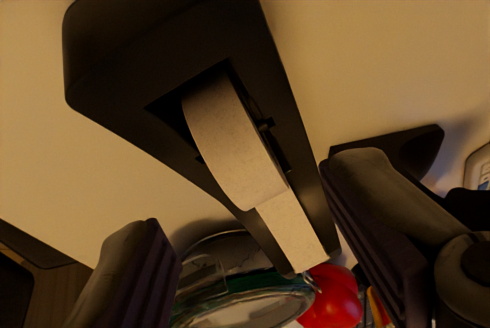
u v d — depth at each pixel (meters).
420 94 0.189
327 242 0.160
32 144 0.138
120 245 0.057
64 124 0.137
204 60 0.074
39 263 0.639
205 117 0.099
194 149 0.109
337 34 0.144
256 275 0.190
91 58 0.062
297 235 0.152
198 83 0.111
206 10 0.060
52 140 0.140
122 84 0.069
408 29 0.151
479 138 0.250
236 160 0.099
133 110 0.079
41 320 1.058
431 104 0.199
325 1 0.130
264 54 0.081
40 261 0.632
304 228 0.150
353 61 0.157
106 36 0.063
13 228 0.522
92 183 0.167
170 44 0.064
